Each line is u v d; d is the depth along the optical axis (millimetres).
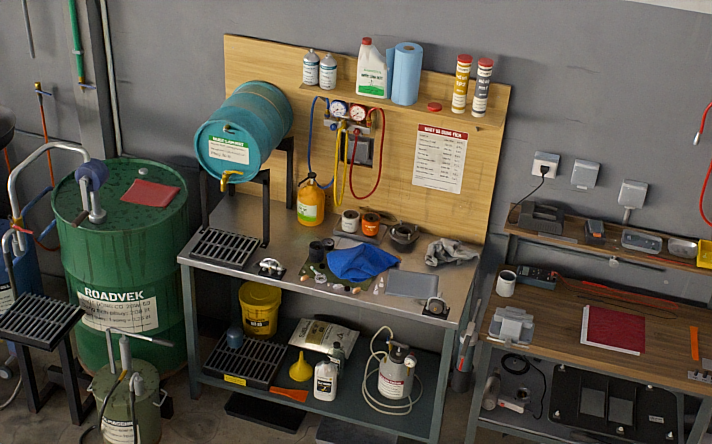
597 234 3580
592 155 3580
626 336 3566
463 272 3763
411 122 3690
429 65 3570
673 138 3445
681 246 3620
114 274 3750
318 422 4158
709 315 3710
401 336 4400
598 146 3552
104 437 3910
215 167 3647
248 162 3585
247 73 3786
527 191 3755
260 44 3693
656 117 3418
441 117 3476
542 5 3309
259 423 4116
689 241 3616
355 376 4198
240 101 3636
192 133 4089
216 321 4515
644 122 3443
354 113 3661
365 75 3511
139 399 3737
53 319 3789
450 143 3688
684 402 4124
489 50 3463
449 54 3520
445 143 3694
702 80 3291
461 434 4151
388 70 3487
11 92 4263
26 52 4108
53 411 4115
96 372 4128
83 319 3965
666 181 3550
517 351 3565
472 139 3652
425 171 3795
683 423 3872
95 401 4148
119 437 3835
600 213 3713
